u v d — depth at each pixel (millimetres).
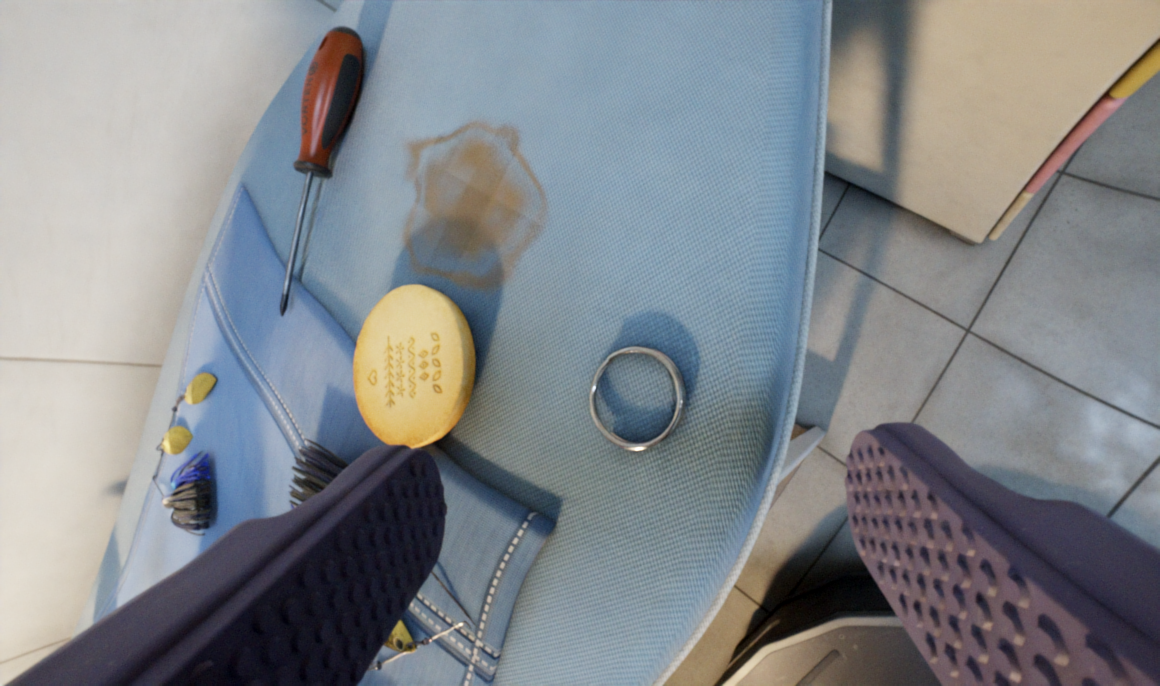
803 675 624
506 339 183
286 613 54
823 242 912
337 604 63
